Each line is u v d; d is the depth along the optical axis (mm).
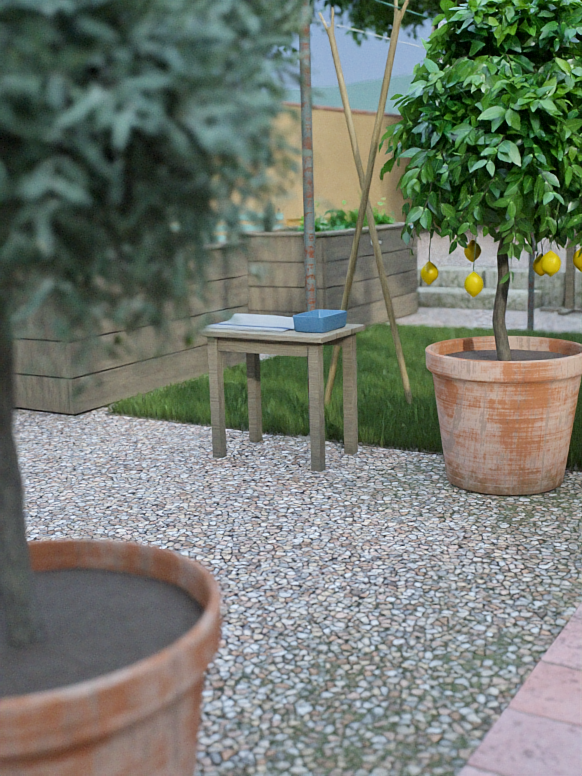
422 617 2345
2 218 1053
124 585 1521
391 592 2494
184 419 4387
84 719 1122
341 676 2075
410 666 2110
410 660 2136
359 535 2907
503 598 2439
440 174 3055
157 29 943
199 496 3324
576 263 3221
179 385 4987
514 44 2996
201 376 5222
